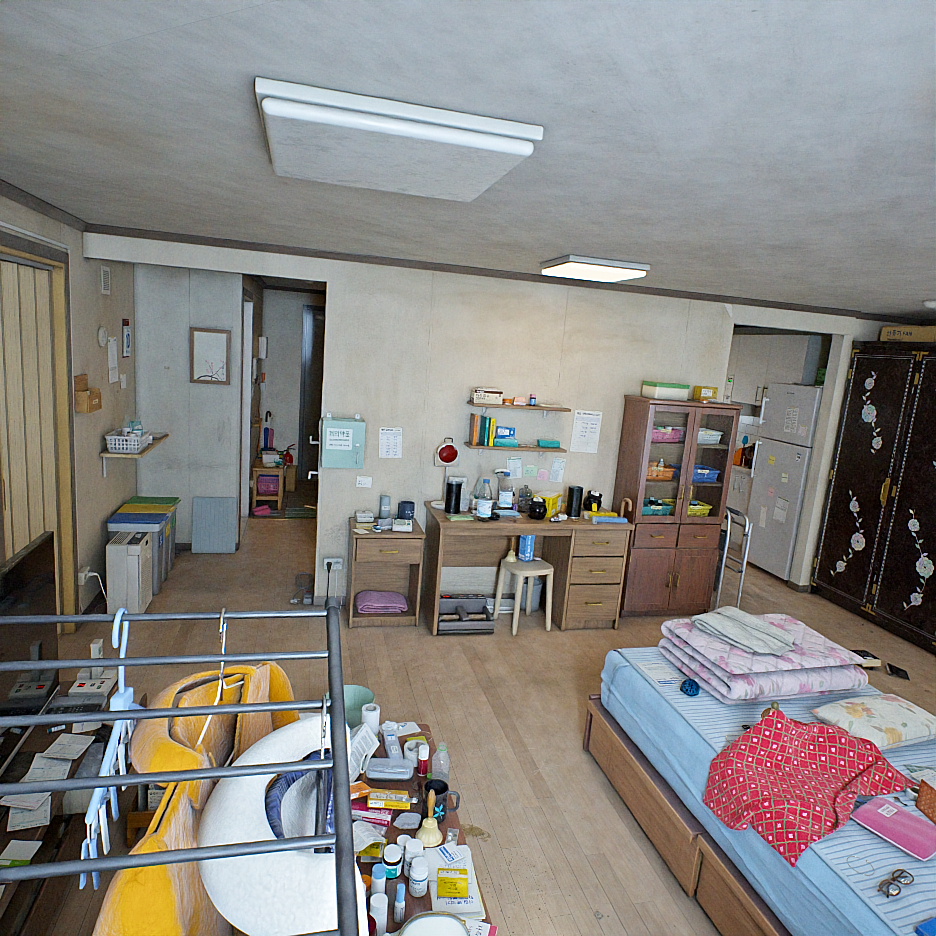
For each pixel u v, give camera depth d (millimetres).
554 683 3687
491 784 2790
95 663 692
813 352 6090
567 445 4703
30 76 1447
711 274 3694
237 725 865
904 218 2067
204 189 2508
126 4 1078
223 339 5097
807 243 2590
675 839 2353
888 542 4823
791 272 3376
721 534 5252
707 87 1214
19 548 3231
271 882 579
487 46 1121
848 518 5181
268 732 1001
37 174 2486
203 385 5141
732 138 1473
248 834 615
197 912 740
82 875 704
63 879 2050
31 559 2102
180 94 1483
